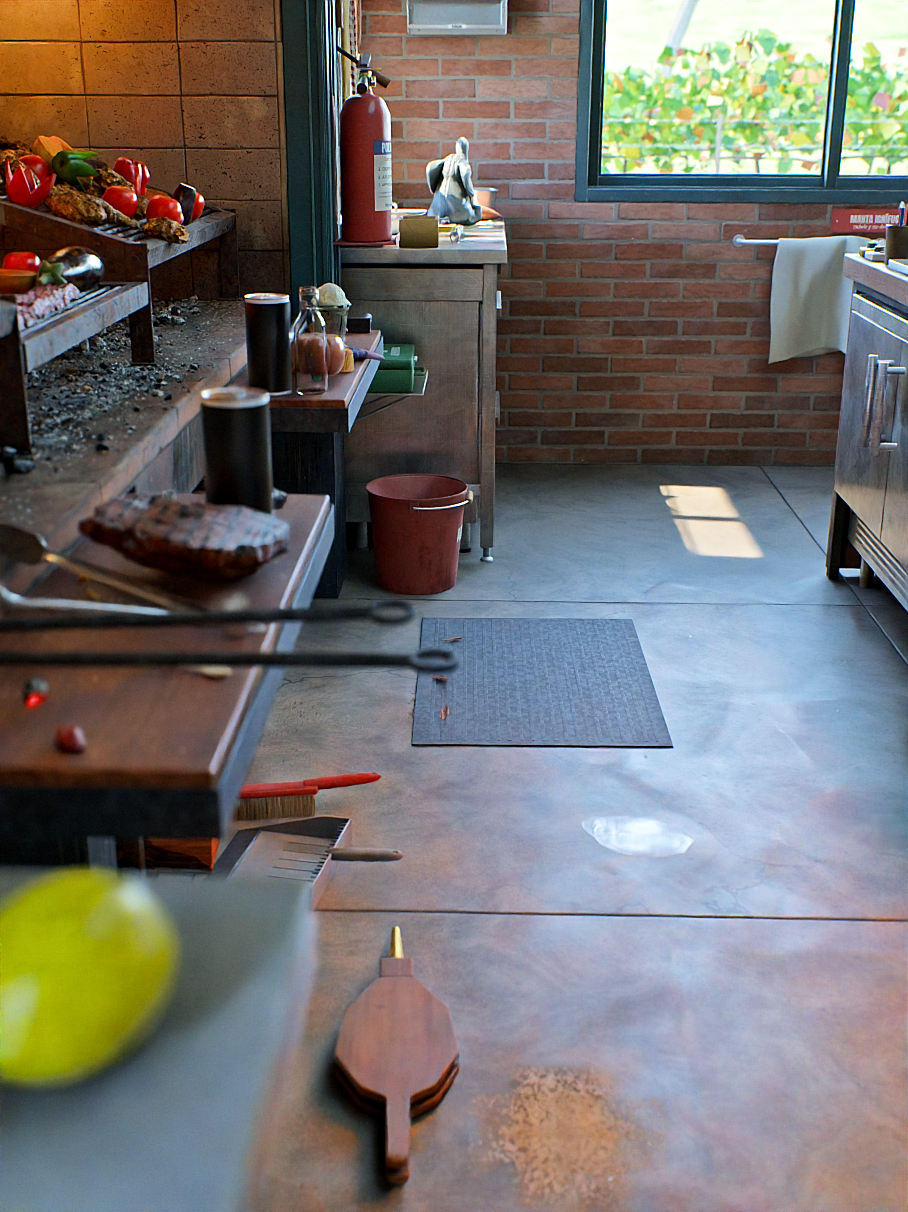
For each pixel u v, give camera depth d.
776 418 5.224
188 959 0.633
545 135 4.914
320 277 3.553
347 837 2.531
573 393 5.215
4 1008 0.518
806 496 4.866
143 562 1.642
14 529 1.512
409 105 4.892
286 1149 1.808
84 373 2.568
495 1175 1.764
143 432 2.125
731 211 4.981
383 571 3.882
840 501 3.935
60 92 3.423
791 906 2.363
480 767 2.857
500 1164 1.783
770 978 2.166
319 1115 1.869
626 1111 1.878
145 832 1.186
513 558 4.185
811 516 4.626
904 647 3.502
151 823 1.183
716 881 2.438
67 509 1.717
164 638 1.462
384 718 3.085
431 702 3.155
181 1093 0.547
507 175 4.960
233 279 3.549
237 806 2.638
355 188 3.573
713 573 4.055
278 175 3.474
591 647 3.480
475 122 4.907
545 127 4.905
